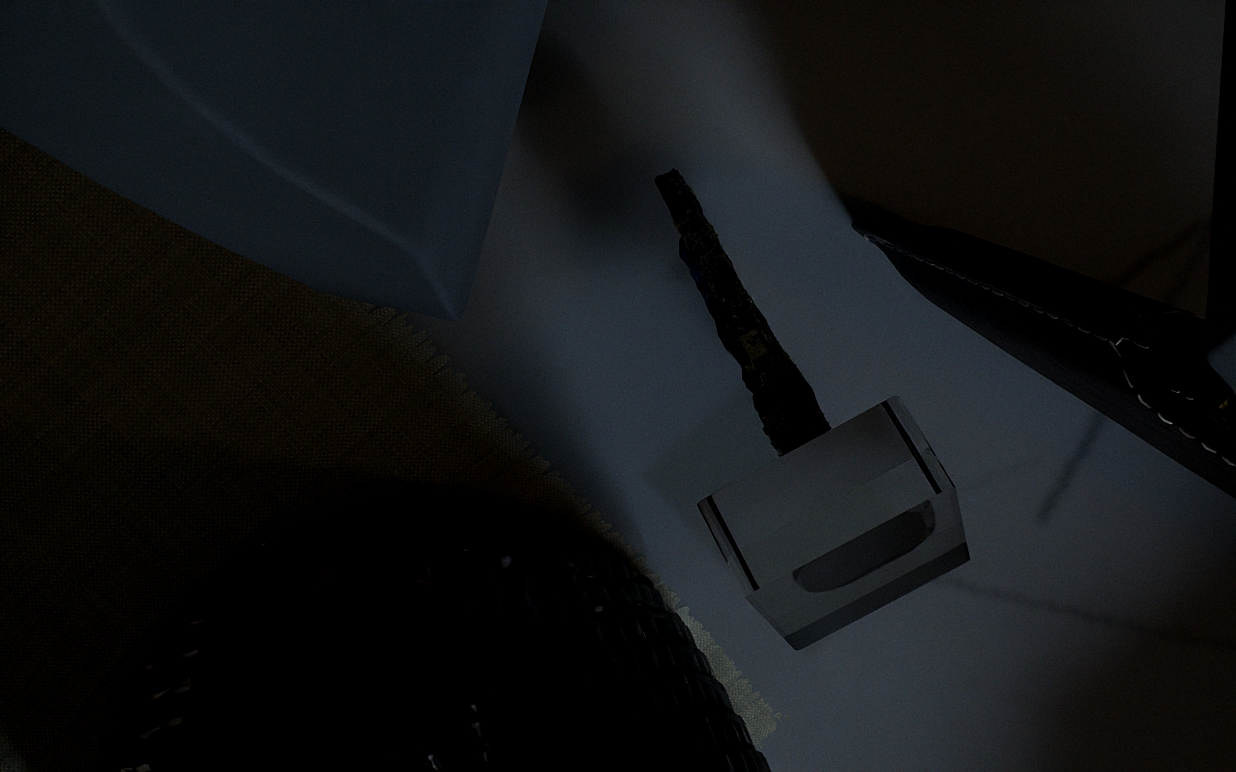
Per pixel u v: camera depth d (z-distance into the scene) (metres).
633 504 0.197
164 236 0.173
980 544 0.210
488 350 0.187
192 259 0.175
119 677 0.188
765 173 0.188
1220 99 0.080
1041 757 0.223
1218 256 0.074
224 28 0.065
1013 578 0.213
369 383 0.184
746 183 0.187
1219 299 0.073
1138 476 0.212
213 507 0.184
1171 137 0.198
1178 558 0.218
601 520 0.197
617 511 0.197
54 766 0.189
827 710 0.213
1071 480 0.210
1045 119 0.193
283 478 0.185
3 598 0.182
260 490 0.185
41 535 0.180
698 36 0.181
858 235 0.193
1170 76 0.195
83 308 0.174
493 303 0.185
